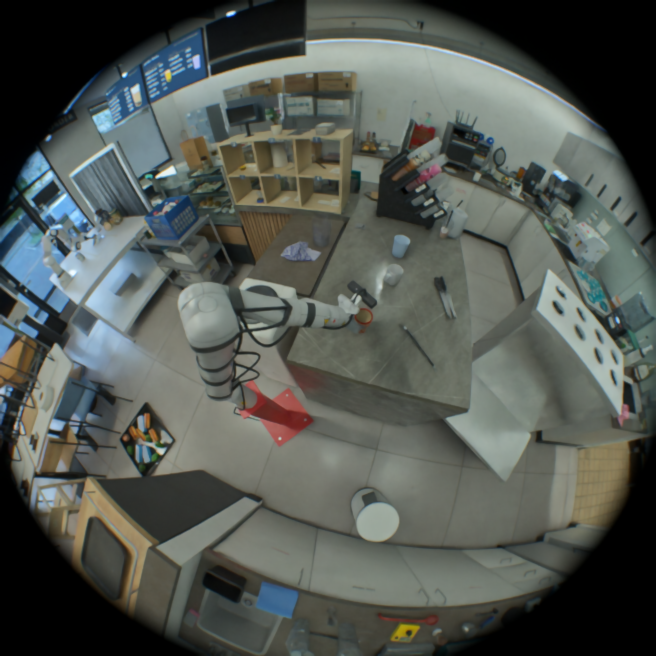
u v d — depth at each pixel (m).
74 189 1.558
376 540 0.878
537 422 1.019
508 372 1.100
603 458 1.074
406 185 1.192
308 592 0.467
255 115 0.963
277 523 1.051
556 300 0.783
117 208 1.798
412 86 1.736
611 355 0.597
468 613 0.318
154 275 2.204
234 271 2.455
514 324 1.041
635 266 0.775
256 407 0.895
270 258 1.259
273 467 1.458
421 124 2.145
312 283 1.149
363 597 0.488
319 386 1.141
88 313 2.261
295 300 0.502
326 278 1.152
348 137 1.045
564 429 1.084
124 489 0.599
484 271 2.452
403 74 1.612
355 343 0.963
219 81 2.014
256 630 0.389
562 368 0.736
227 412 1.664
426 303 1.067
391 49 1.311
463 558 0.827
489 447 1.120
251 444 1.542
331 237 1.346
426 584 0.579
